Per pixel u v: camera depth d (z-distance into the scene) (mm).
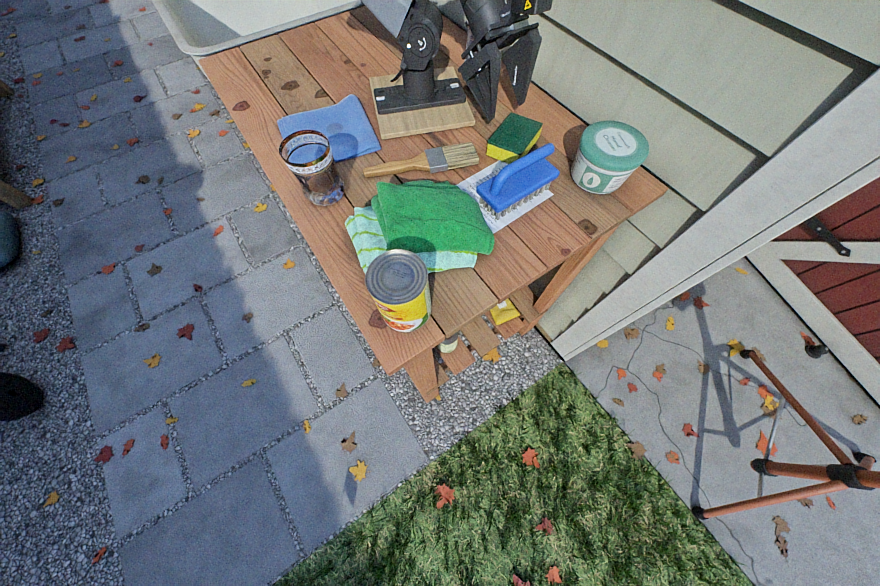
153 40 2269
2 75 2090
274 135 596
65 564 1000
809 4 330
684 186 531
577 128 608
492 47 444
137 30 2329
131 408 1198
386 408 1202
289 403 1208
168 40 2269
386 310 361
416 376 659
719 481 1102
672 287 659
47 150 1788
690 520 1056
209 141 1824
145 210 1607
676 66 455
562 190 540
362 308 445
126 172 1718
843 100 341
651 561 1009
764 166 425
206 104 1966
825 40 333
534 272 471
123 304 1383
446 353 1014
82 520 1050
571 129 606
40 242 1523
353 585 981
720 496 1082
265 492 1084
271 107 631
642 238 665
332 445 1146
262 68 687
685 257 591
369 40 735
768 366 1275
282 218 1588
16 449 1140
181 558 1006
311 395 1221
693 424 1181
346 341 1315
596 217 515
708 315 1369
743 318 1364
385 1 467
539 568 1000
